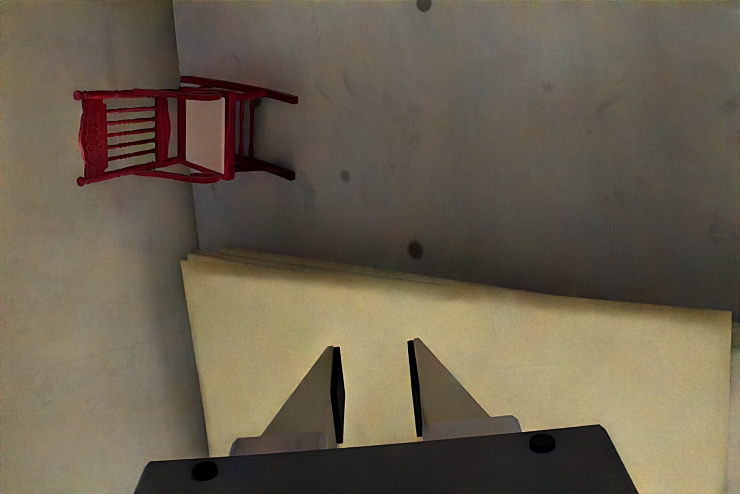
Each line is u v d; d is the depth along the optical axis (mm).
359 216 422
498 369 349
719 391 292
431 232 397
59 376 452
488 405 356
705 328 291
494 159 368
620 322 310
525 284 373
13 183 420
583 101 337
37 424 443
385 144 402
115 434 486
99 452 478
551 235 360
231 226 480
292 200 447
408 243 407
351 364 399
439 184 388
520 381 344
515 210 368
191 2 459
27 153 425
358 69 401
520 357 341
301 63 421
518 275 374
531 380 340
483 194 375
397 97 391
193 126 432
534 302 331
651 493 318
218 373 462
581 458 180
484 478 177
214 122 421
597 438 187
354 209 423
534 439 187
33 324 436
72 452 462
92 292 466
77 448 465
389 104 395
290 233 453
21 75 417
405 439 389
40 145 431
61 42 434
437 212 393
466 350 356
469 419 212
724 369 289
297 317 414
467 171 378
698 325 292
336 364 264
